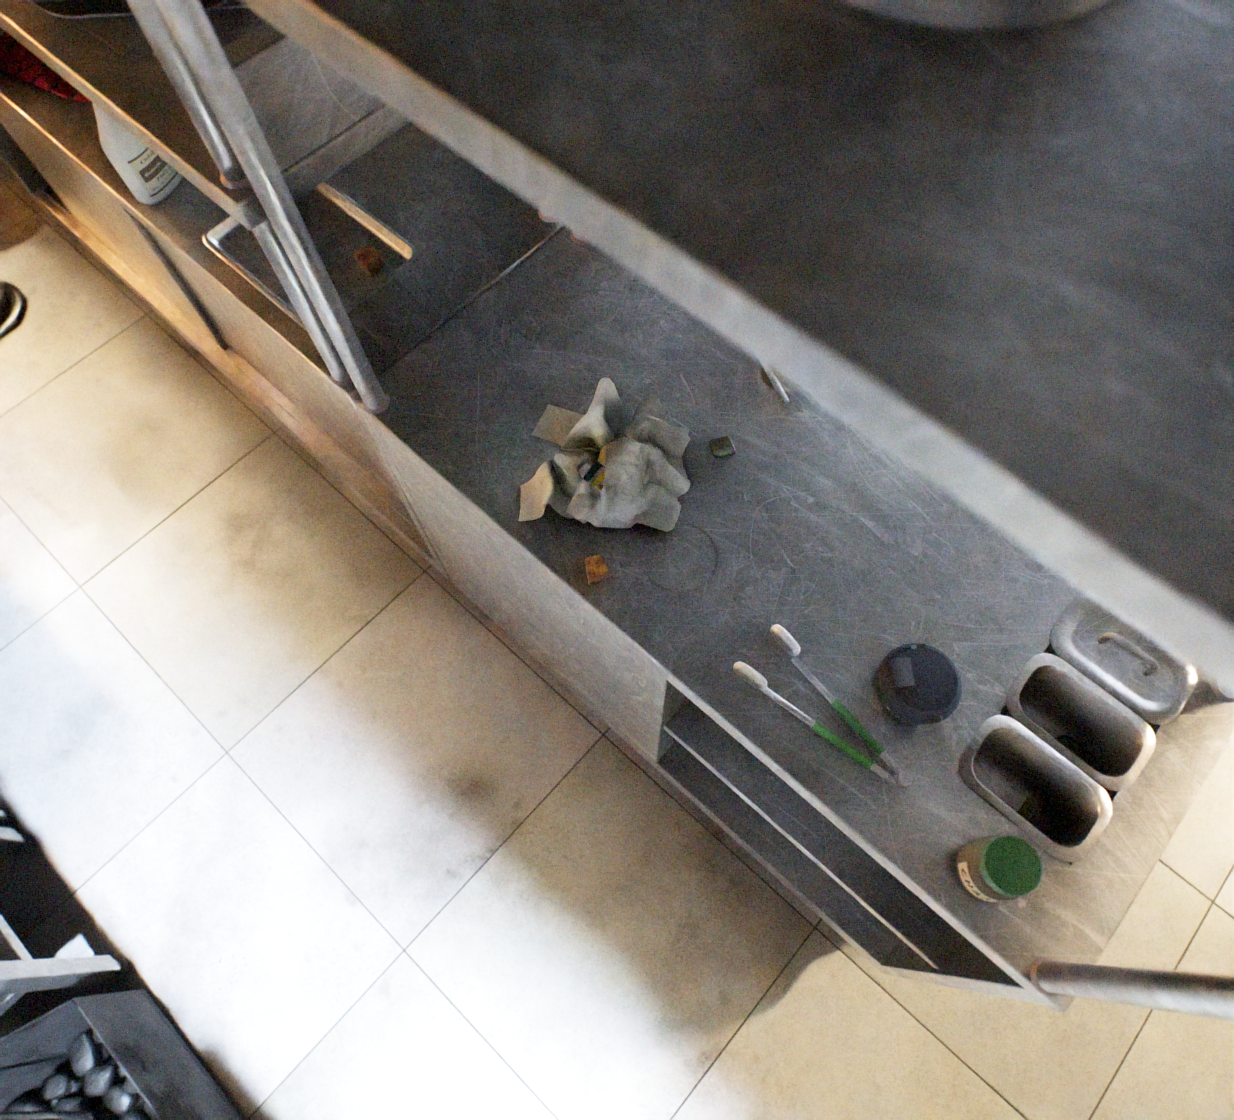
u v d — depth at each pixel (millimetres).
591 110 439
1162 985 679
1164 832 961
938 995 1645
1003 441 354
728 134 432
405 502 1540
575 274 1305
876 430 389
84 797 1799
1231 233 404
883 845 956
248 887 1725
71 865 1741
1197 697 1027
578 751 1843
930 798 978
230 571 2020
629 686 1295
